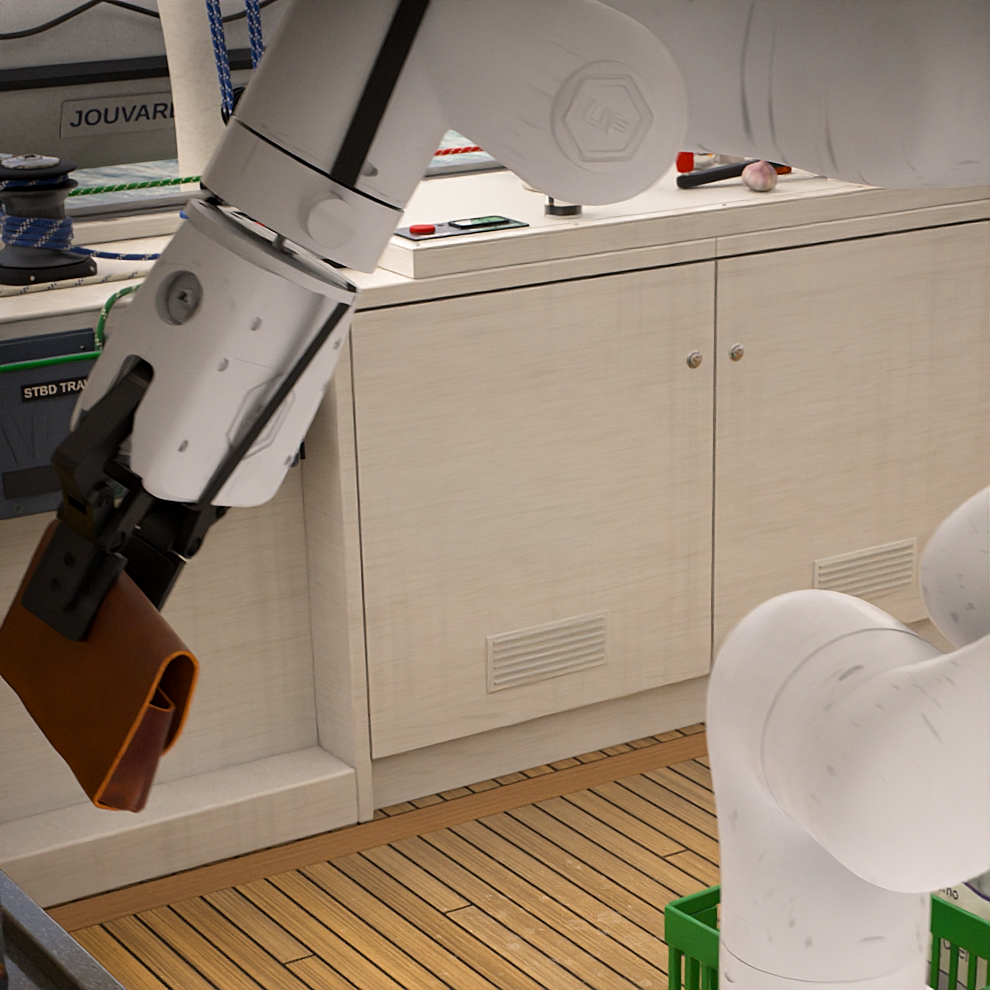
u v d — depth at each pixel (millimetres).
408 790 3713
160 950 3272
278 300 931
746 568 3919
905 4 980
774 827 1074
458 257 3429
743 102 1042
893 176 1008
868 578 4071
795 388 3855
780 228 3739
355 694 3564
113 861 3422
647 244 3607
